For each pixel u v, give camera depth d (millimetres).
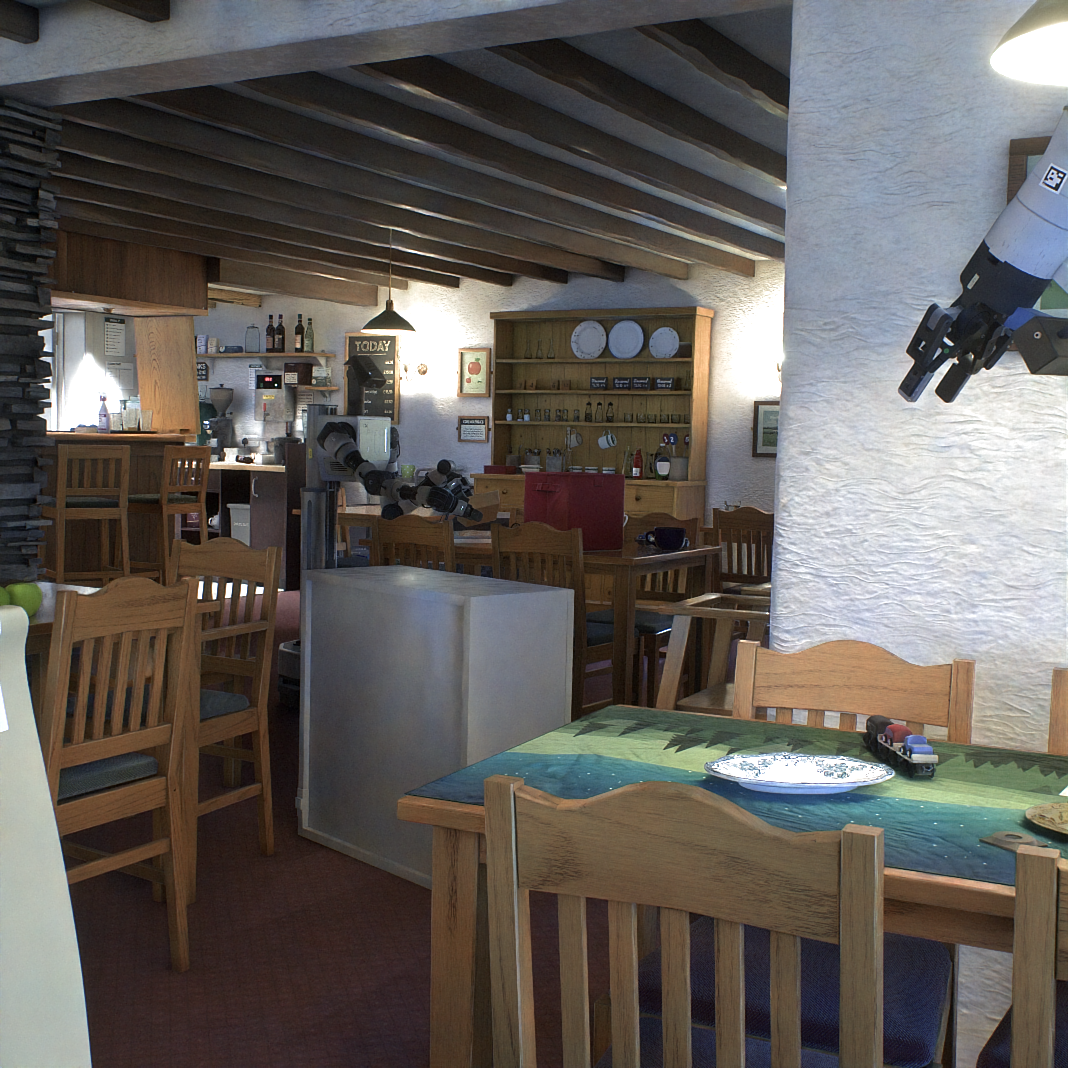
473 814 1574
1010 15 2433
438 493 5258
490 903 1317
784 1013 1219
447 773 3575
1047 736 2452
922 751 1763
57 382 11289
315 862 3818
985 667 2499
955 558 2518
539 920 3403
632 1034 1288
